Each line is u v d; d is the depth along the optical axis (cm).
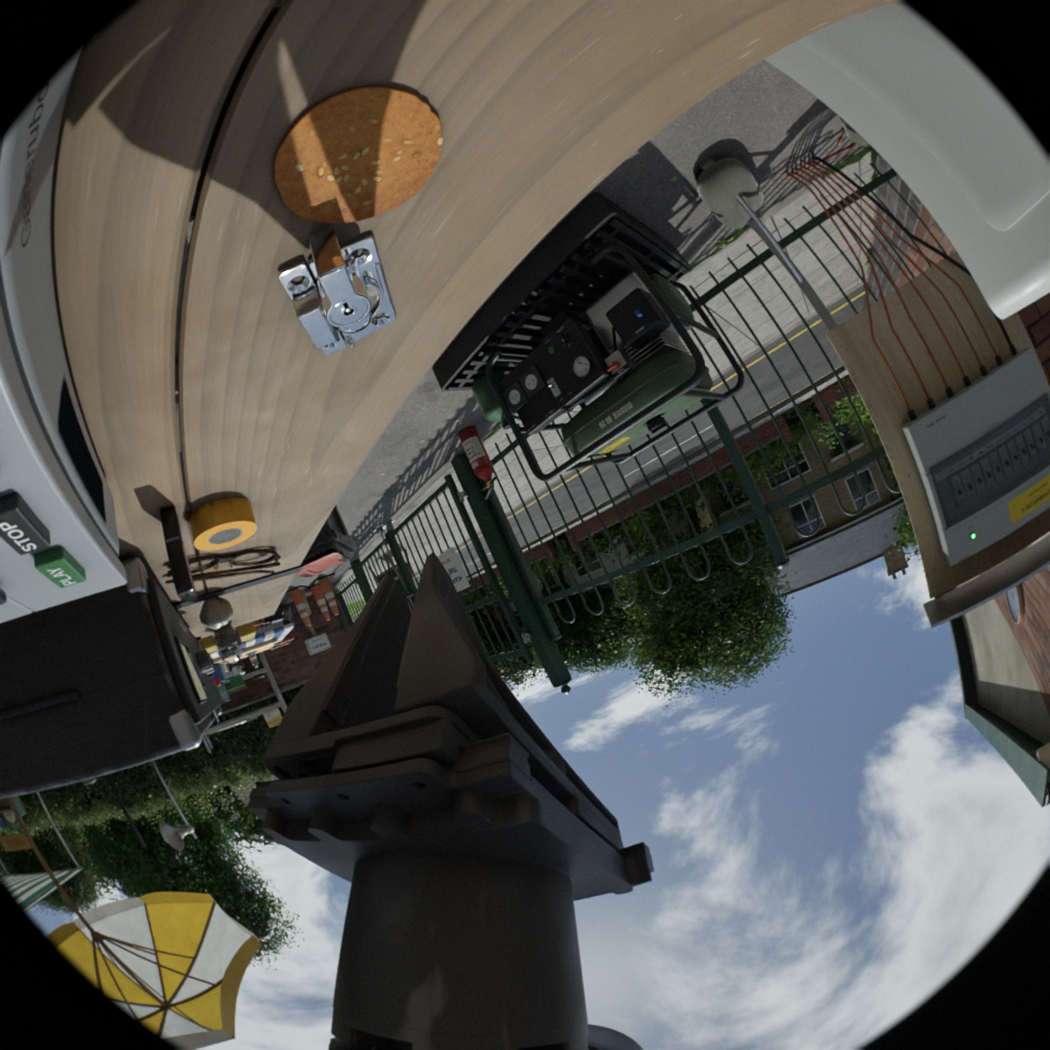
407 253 13.3
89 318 6.7
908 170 25.0
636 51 6.4
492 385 144.3
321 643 484.7
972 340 61.2
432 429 216.2
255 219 8.3
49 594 9.0
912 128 17.2
